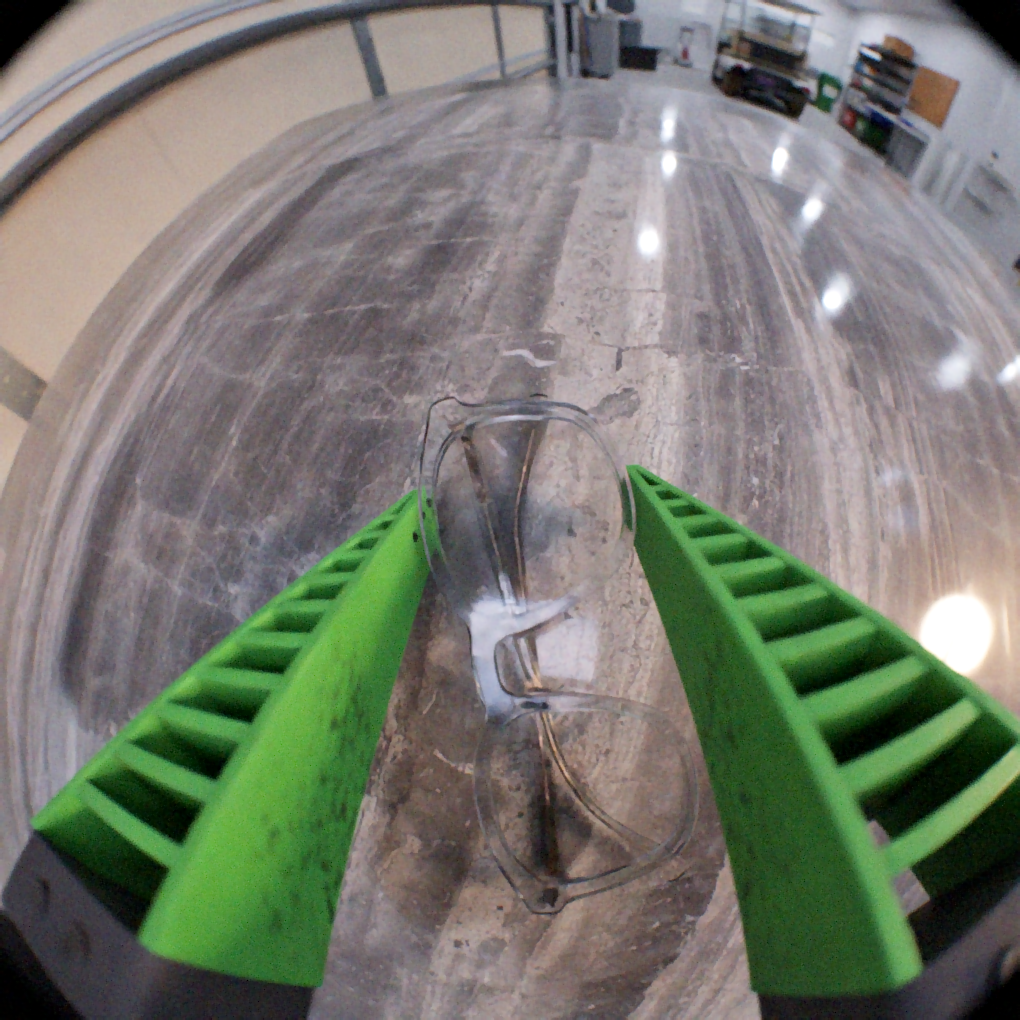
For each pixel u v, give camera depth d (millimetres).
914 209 191
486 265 149
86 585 120
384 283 153
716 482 108
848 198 179
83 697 100
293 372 140
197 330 167
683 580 54
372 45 506
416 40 619
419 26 578
